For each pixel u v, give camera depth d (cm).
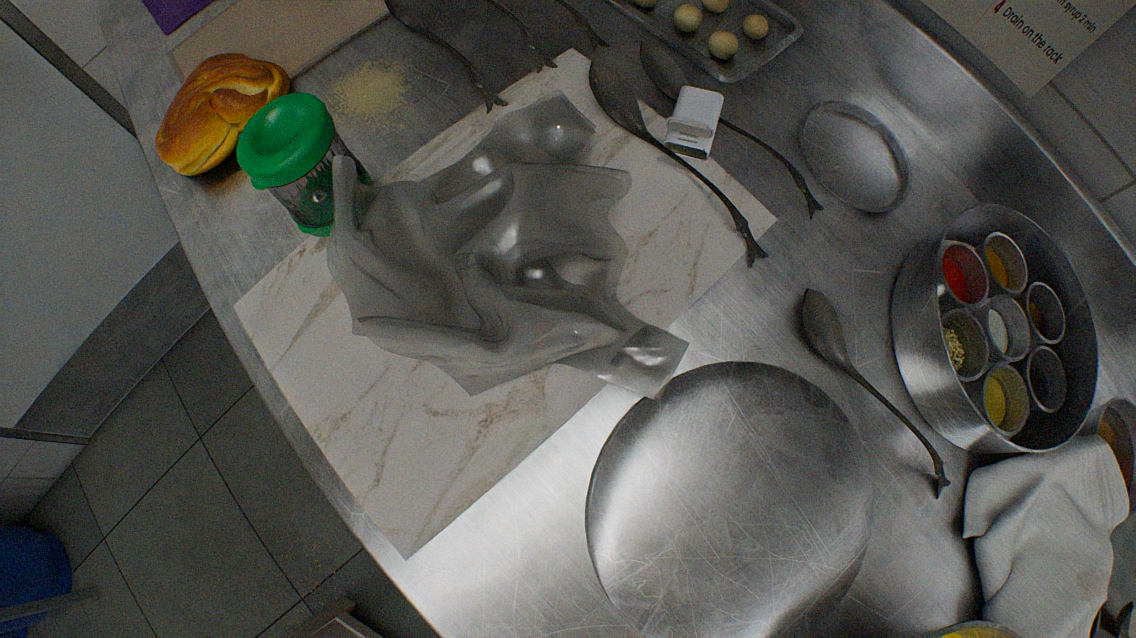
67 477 108.9
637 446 31.2
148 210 86.5
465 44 43.9
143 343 110.4
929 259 31.4
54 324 81.3
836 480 30.2
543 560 31.1
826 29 41.7
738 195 38.7
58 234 70.3
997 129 33.2
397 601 104.5
